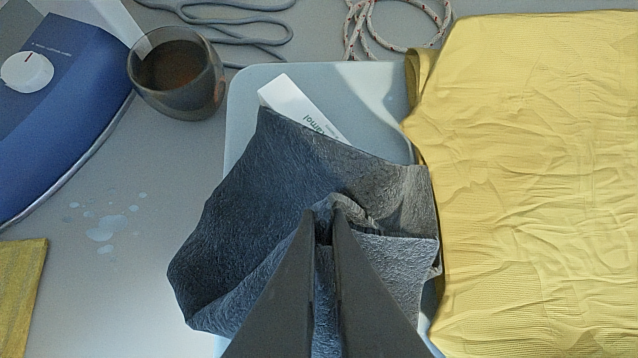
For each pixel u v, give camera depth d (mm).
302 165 179
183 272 199
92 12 295
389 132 249
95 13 295
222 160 339
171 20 398
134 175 332
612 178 218
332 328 156
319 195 180
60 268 301
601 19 214
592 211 213
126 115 354
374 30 391
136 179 331
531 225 216
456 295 199
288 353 83
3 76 282
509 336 186
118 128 349
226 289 197
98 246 308
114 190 326
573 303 195
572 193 218
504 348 182
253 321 92
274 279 106
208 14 402
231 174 223
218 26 388
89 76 308
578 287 199
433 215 216
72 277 299
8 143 277
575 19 210
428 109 235
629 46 223
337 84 262
